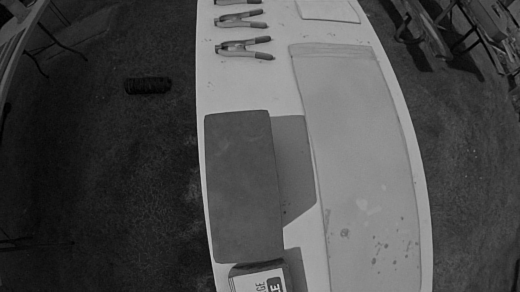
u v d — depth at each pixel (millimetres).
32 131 1183
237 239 262
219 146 290
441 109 1348
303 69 519
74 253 971
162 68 1326
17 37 559
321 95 504
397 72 1395
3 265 812
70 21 1471
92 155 1177
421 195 467
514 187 1263
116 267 1005
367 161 474
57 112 1215
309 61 524
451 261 1087
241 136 294
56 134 1162
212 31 550
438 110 1356
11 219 979
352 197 452
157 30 1429
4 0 384
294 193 457
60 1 1586
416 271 407
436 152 1300
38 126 1185
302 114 500
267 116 302
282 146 480
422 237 441
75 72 1282
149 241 1084
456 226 1138
